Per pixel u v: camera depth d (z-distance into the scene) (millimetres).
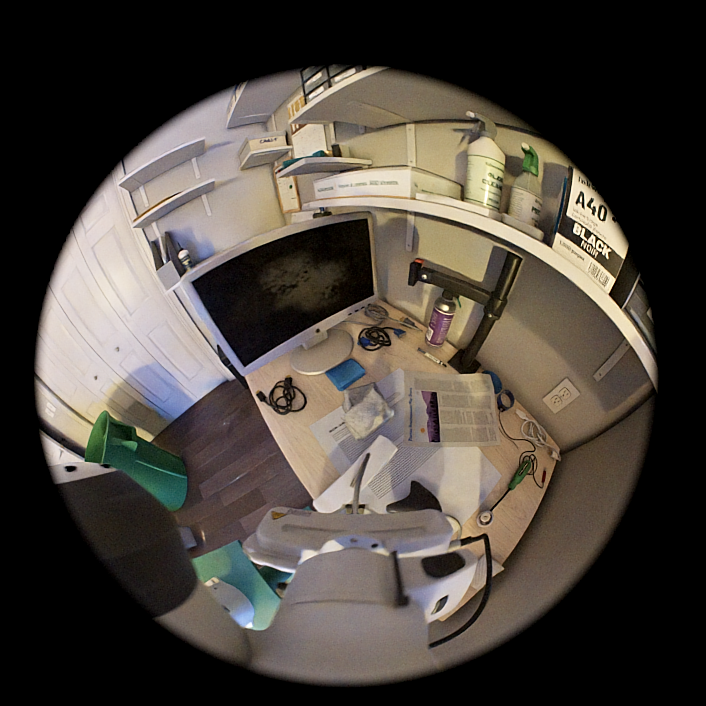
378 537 120
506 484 290
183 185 347
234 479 1002
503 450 341
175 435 1195
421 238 421
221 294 294
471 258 342
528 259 216
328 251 381
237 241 841
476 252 320
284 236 298
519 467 303
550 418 322
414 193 177
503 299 287
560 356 246
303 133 297
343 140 277
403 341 579
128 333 632
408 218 398
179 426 1250
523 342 337
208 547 668
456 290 354
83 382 378
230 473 1026
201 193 442
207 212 577
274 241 294
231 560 258
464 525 262
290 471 1040
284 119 237
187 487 929
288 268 352
